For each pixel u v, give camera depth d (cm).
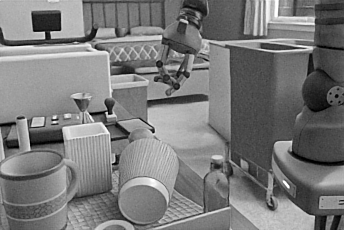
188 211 57.7
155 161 56.3
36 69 102.1
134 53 437.5
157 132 329.2
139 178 52.7
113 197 62.5
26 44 165.4
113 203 60.6
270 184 198.2
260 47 228.2
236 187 226.6
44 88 104.1
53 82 104.7
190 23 80.2
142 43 467.6
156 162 56.0
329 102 87.9
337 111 88.1
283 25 486.2
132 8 624.7
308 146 91.5
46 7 232.3
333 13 83.9
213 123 336.8
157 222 54.9
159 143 60.3
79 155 60.3
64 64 104.7
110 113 105.6
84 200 61.7
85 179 61.8
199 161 265.8
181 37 79.1
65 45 131.5
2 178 47.3
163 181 53.7
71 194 57.0
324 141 89.1
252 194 217.8
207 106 411.5
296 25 463.7
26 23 229.9
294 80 188.1
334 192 80.0
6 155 81.8
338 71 86.3
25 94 102.5
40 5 230.6
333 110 87.9
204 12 81.0
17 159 53.3
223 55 298.1
